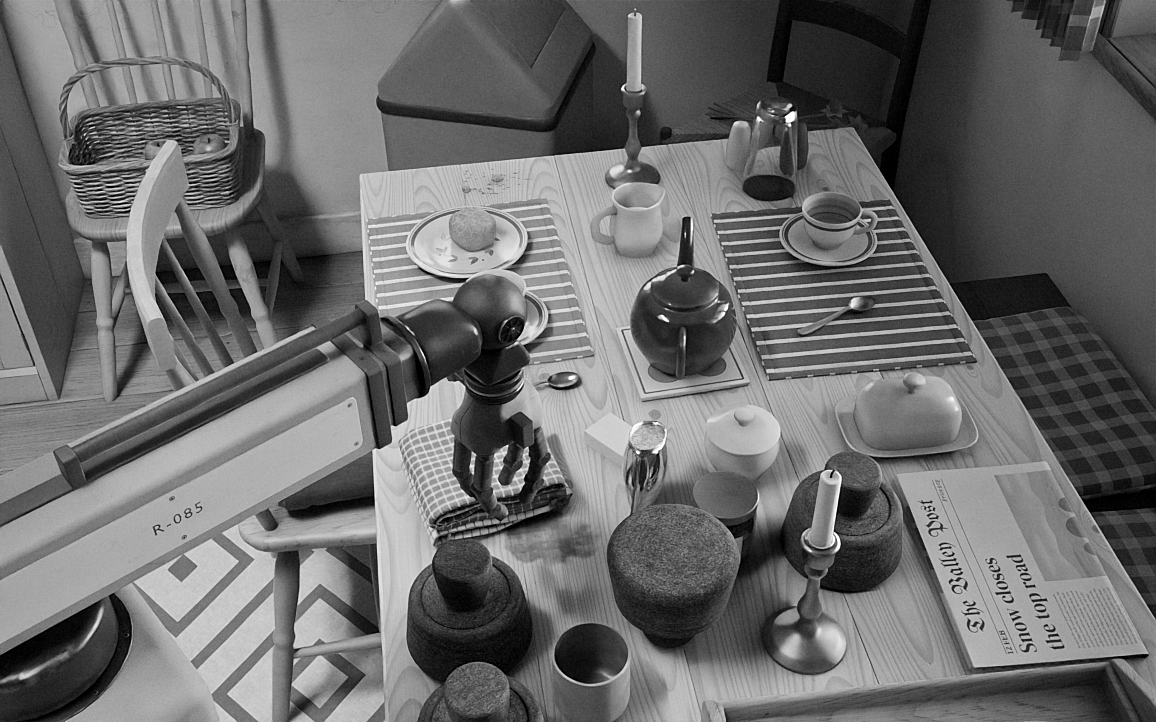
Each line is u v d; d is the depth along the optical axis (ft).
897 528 4.766
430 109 8.528
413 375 3.882
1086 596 4.776
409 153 8.824
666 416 5.595
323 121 10.041
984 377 5.729
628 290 6.270
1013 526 5.042
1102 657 4.573
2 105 8.973
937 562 4.914
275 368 3.688
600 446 5.410
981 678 4.410
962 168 9.190
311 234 10.631
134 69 9.558
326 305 10.278
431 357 3.877
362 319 3.736
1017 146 8.312
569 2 9.674
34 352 9.211
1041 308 7.682
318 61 9.713
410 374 3.872
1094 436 6.675
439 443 5.191
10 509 3.304
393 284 6.344
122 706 3.465
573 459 5.415
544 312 6.057
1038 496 5.154
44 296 9.443
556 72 8.507
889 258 6.393
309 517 6.562
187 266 10.670
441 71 8.334
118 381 9.659
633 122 6.766
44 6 9.160
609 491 5.271
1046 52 7.801
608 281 6.328
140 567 3.490
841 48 10.241
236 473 3.536
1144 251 6.972
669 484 5.291
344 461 3.799
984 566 4.893
